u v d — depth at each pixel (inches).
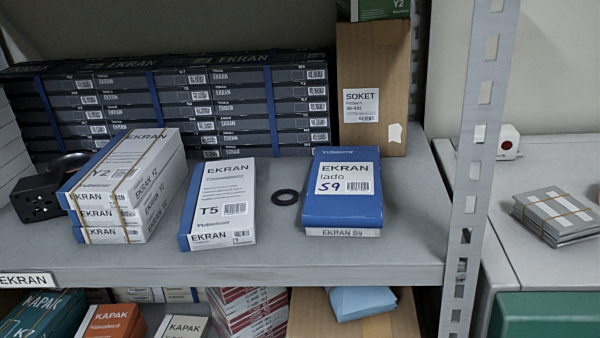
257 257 21.03
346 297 25.16
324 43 31.38
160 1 30.67
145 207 22.45
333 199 22.54
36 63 30.51
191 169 28.92
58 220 24.86
